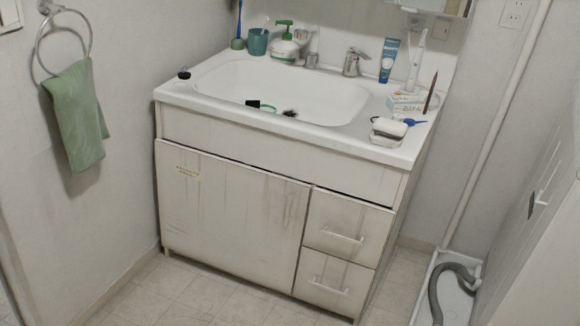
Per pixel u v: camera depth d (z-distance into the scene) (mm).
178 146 1545
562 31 1403
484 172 1755
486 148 1650
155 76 1527
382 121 1305
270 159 1444
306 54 1677
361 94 1593
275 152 1423
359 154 1302
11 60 1024
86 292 1589
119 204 1594
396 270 1961
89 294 1609
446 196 1873
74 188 1363
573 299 1190
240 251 1699
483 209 1839
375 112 1451
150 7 1382
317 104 1675
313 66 1680
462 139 1721
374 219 1392
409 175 1288
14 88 1058
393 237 1677
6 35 990
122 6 1277
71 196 1362
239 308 1741
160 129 1555
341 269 1554
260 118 1368
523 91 1545
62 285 1459
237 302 1763
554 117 1549
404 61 1612
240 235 1653
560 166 1214
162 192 1692
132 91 1449
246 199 1548
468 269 1969
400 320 1750
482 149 1663
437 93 1560
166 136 1561
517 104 1576
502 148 1679
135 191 1655
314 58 1664
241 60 1700
